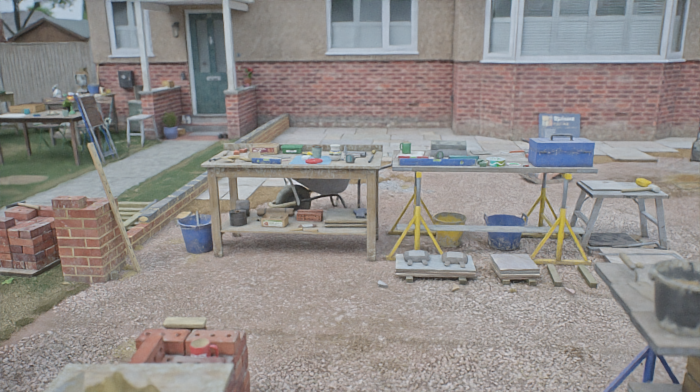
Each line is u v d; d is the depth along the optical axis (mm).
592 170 4086
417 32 10411
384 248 4712
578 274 4141
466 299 3765
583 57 8941
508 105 9320
